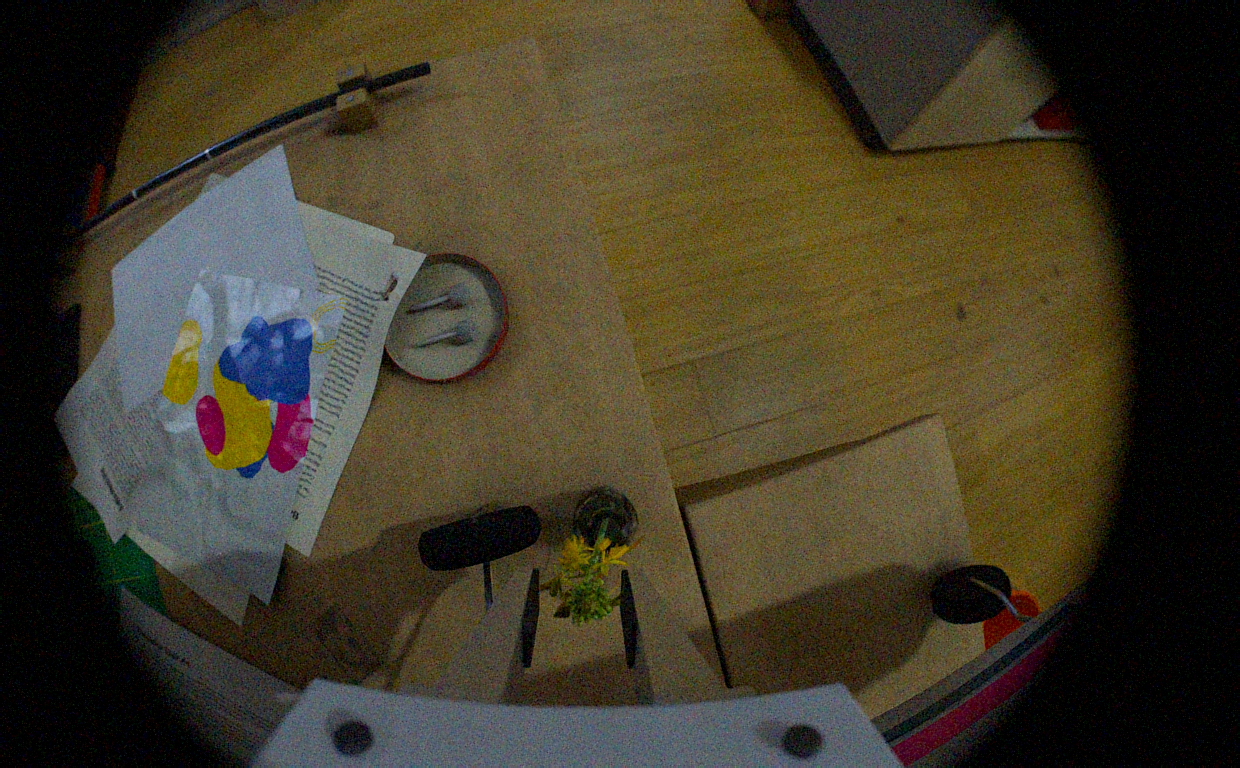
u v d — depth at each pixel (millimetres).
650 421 270
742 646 244
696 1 1342
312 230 291
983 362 1102
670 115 1234
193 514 252
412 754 50
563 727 58
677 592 251
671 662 97
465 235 292
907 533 259
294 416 266
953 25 742
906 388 1086
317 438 265
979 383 1090
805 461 284
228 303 279
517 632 109
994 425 1067
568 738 56
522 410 271
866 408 1075
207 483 256
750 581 252
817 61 1285
